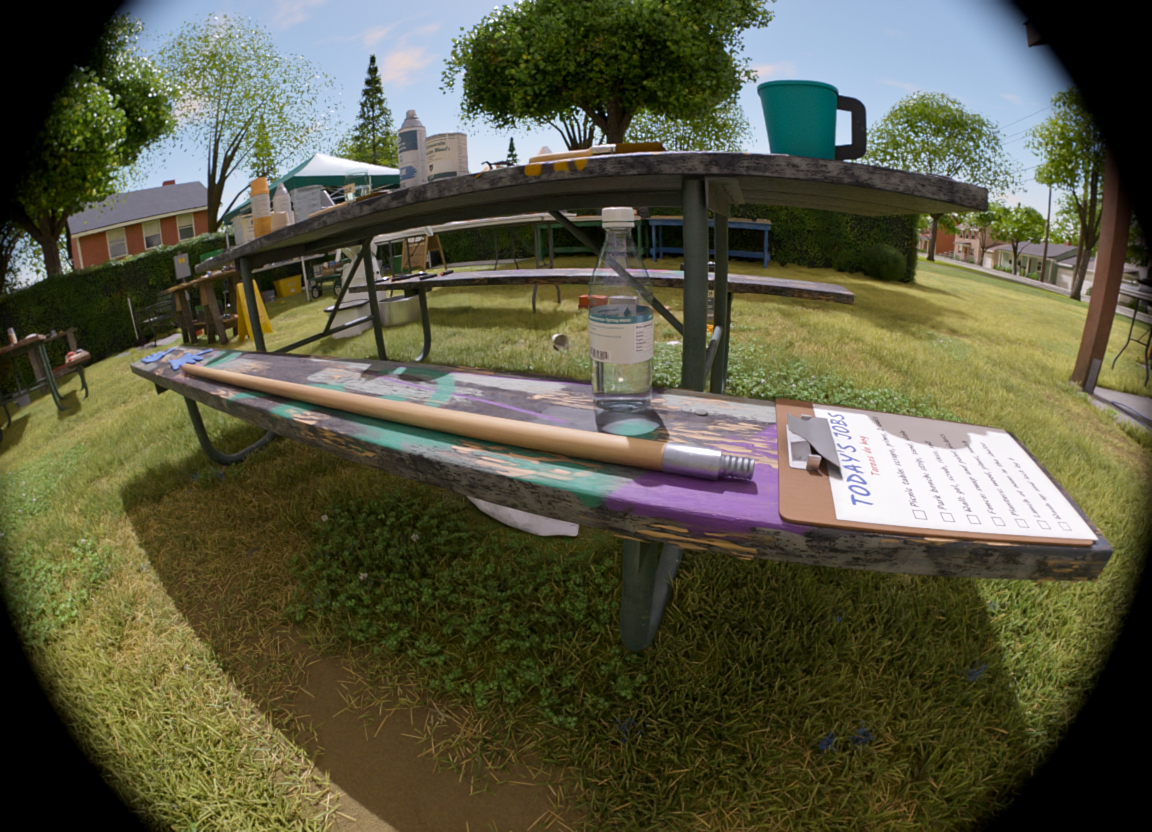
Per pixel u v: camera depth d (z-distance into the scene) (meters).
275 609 0.690
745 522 0.285
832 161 0.457
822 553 0.266
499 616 0.684
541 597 0.729
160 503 0.968
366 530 0.929
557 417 0.456
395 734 0.482
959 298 4.261
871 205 0.665
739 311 2.881
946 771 0.280
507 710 0.540
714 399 0.476
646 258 6.967
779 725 0.444
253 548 0.858
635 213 6.566
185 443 1.335
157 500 0.979
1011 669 0.360
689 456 0.328
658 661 0.614
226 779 0.321
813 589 0.652
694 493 0.317
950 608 0.513
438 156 0.708
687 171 0.550
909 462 0.310
